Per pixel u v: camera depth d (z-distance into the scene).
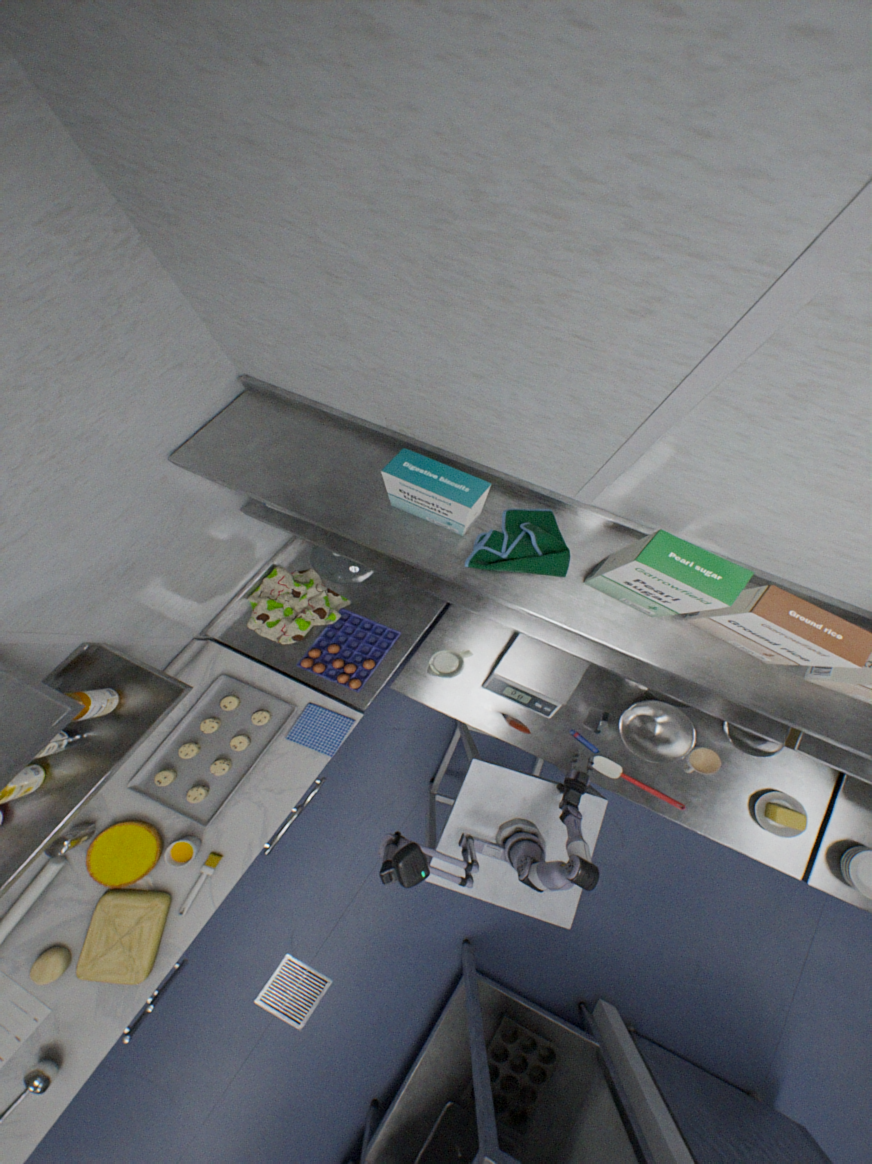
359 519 0.821
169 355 0.752
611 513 0.789
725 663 0.731
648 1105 1.424
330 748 1.391
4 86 0.427
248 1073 1.754
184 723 1.417
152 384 0.759
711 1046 1.802
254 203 0.466
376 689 1.470
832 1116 1.731
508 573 0.785
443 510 0.715
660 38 0.238
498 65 0.277
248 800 1.344
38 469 0.686
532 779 1.358
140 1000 1.168
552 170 0.319
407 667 1.498
